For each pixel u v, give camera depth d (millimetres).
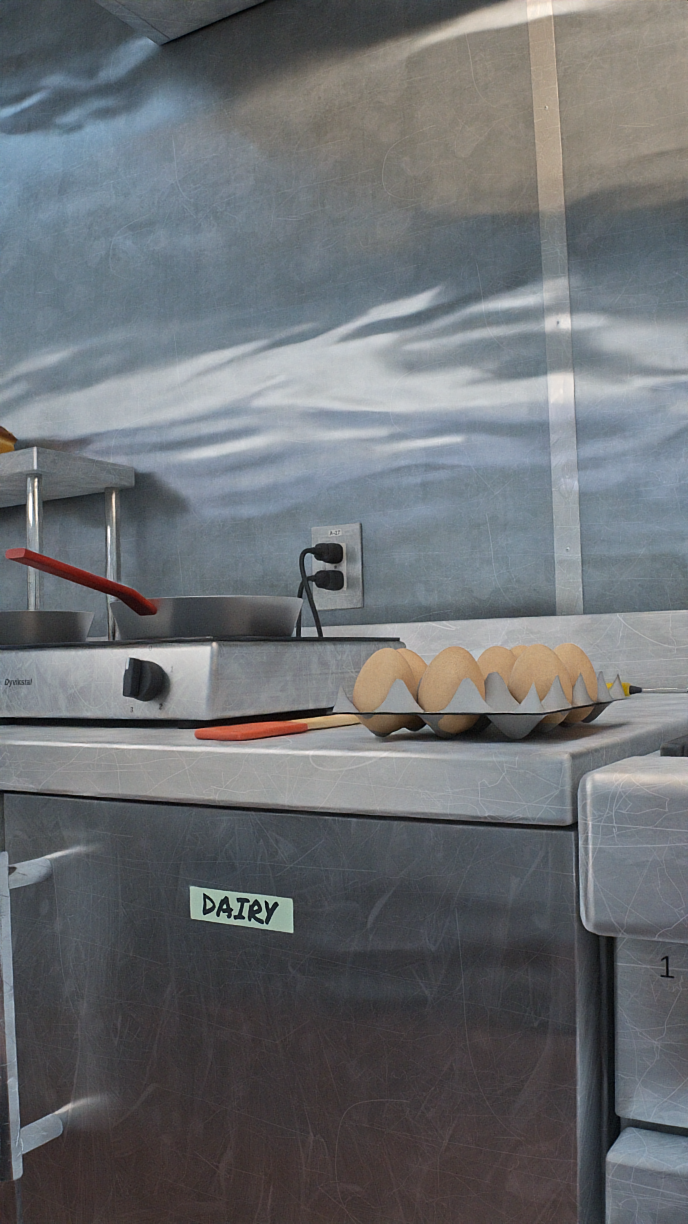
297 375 1570
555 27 1359
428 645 1425
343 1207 646
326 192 1547
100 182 1792
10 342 1904
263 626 1010
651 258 1293
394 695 668
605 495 1323
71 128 1833
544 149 1366
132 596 954
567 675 684
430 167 1457
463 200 1430
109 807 752
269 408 1596
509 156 1394
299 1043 665
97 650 903
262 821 682
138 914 737
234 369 1632
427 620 1453
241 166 1631
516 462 1387
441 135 1448
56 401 1837
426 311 1458
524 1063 585
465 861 606
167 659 859
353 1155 643
